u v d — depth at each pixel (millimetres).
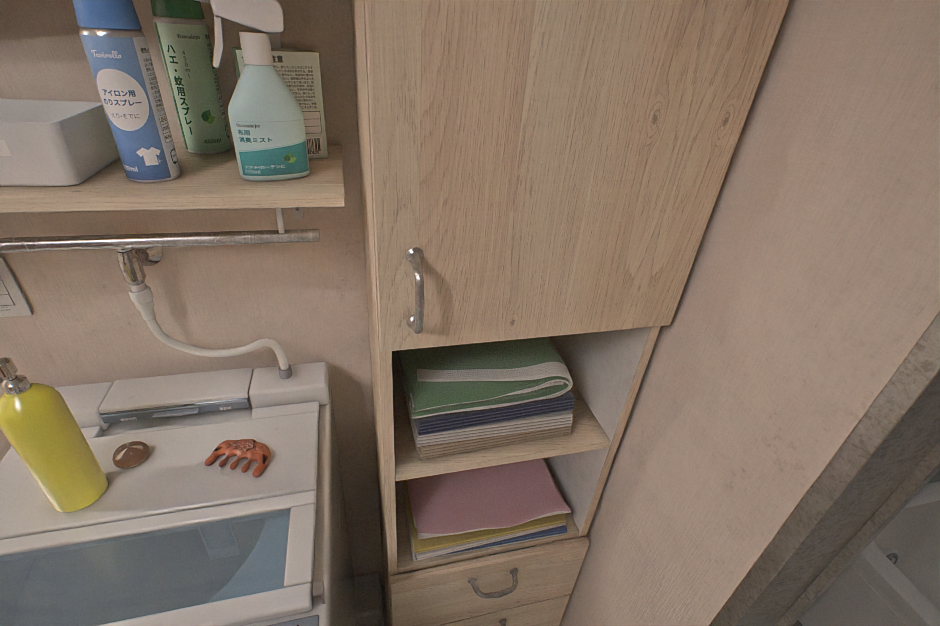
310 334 1041
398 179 496
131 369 982
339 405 1173
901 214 426
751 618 654
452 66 449
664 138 544
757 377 594
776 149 545
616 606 987
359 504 1403
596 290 645
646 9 463
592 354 932
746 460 621
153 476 794
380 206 507
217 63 552
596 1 449
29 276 835
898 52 420
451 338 630
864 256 460
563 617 1275
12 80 685
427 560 968
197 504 756
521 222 559
